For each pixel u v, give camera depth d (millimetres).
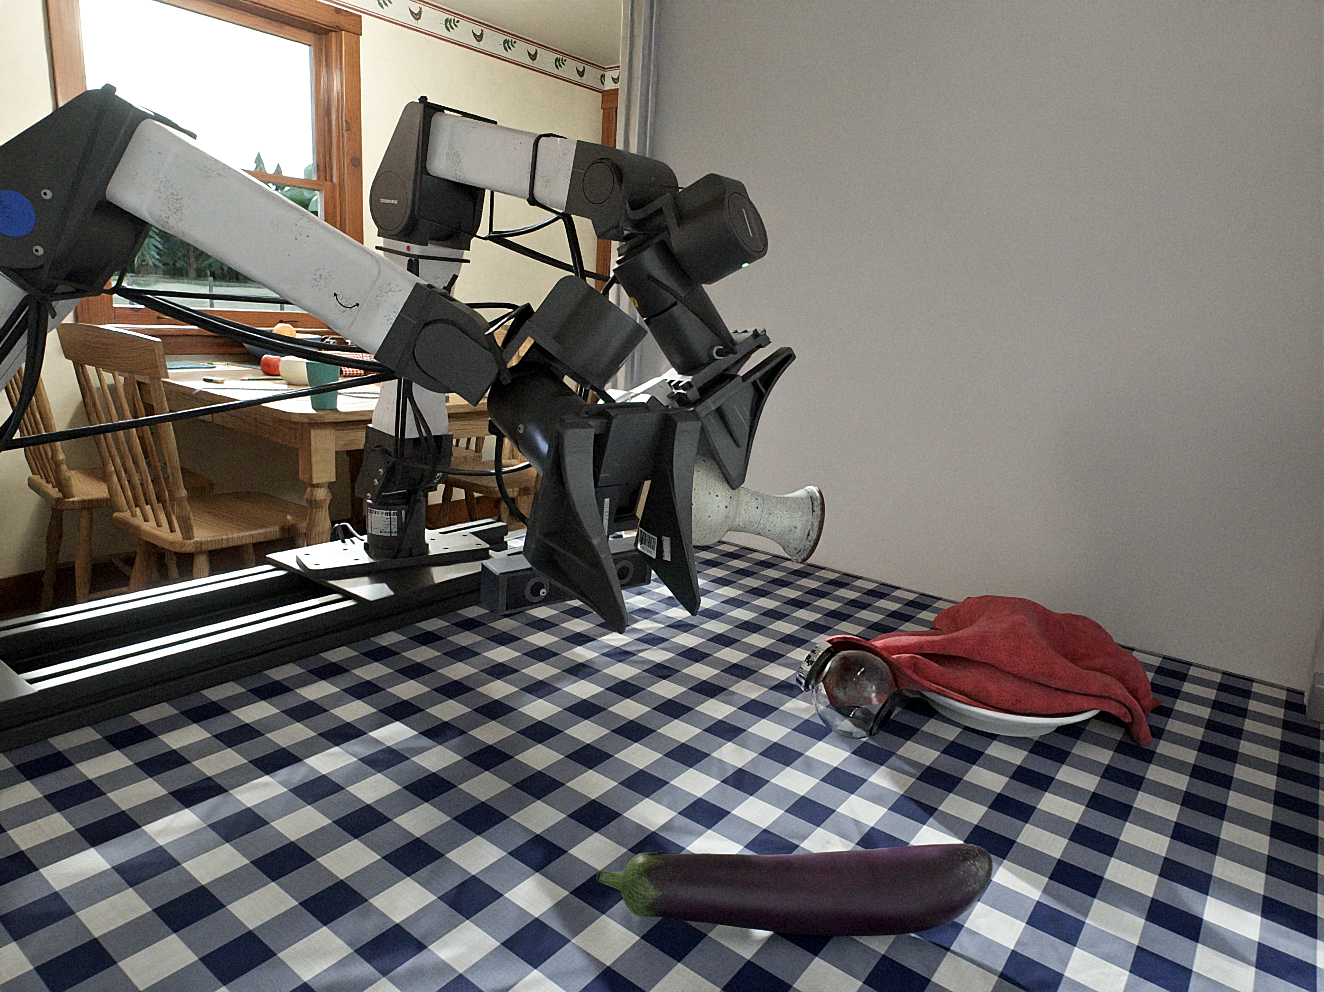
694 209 650
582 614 946
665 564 544
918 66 1013
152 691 689
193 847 527
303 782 600
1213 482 888
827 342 1131
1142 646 949
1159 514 922
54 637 740
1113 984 464
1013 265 978
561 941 468
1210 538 897
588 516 492
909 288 1054
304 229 540
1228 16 832
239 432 3061
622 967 453
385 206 815
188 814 558
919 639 754
